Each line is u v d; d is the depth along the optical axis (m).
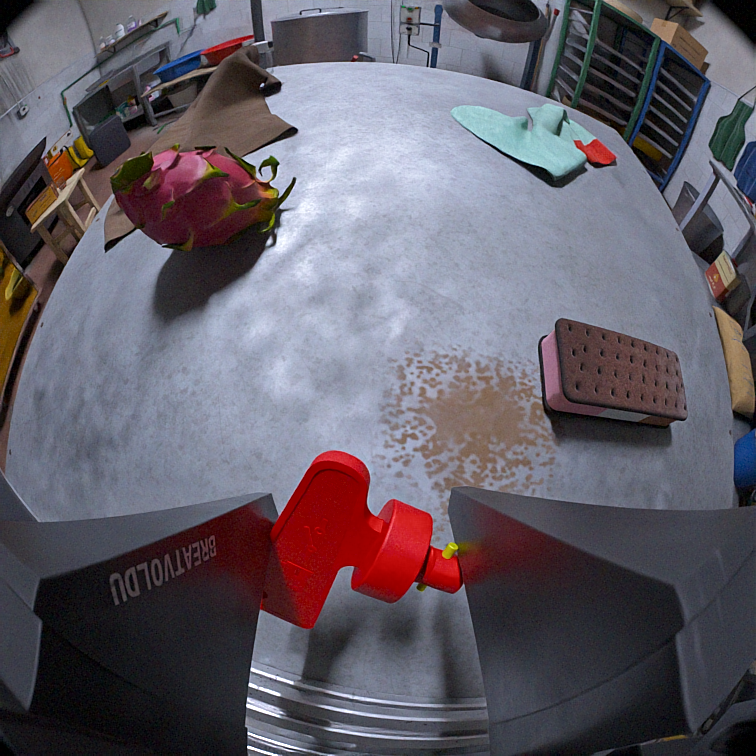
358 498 0.088
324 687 0.130
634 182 0.290
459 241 0.231
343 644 0.147
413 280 0.218
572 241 0.238
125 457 0.178
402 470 0.180
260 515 0.089
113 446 0.179
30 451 0.173
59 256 1.118
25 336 1.120
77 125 1.359
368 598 0.157
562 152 0.263
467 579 0.080
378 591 0.082
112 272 0.226
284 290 0.215
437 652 0.145
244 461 0.180
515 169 0.268
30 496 0.160
